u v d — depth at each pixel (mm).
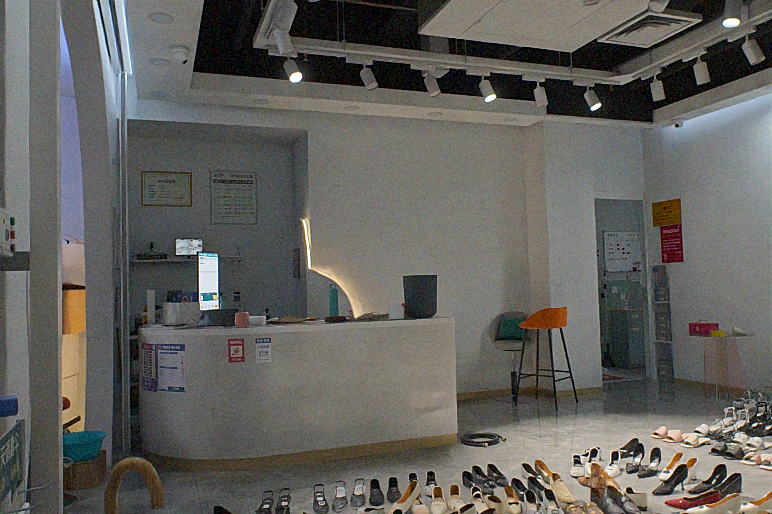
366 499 3331
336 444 4110
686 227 6469
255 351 3966
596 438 4461
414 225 6020
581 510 2984
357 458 4128
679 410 5311
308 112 5717
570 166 6247
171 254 5867
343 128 5825
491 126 6373
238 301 5840
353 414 4160
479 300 6218
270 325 4134
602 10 4010
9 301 1349
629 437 4462
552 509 2986
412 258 5994
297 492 3478
